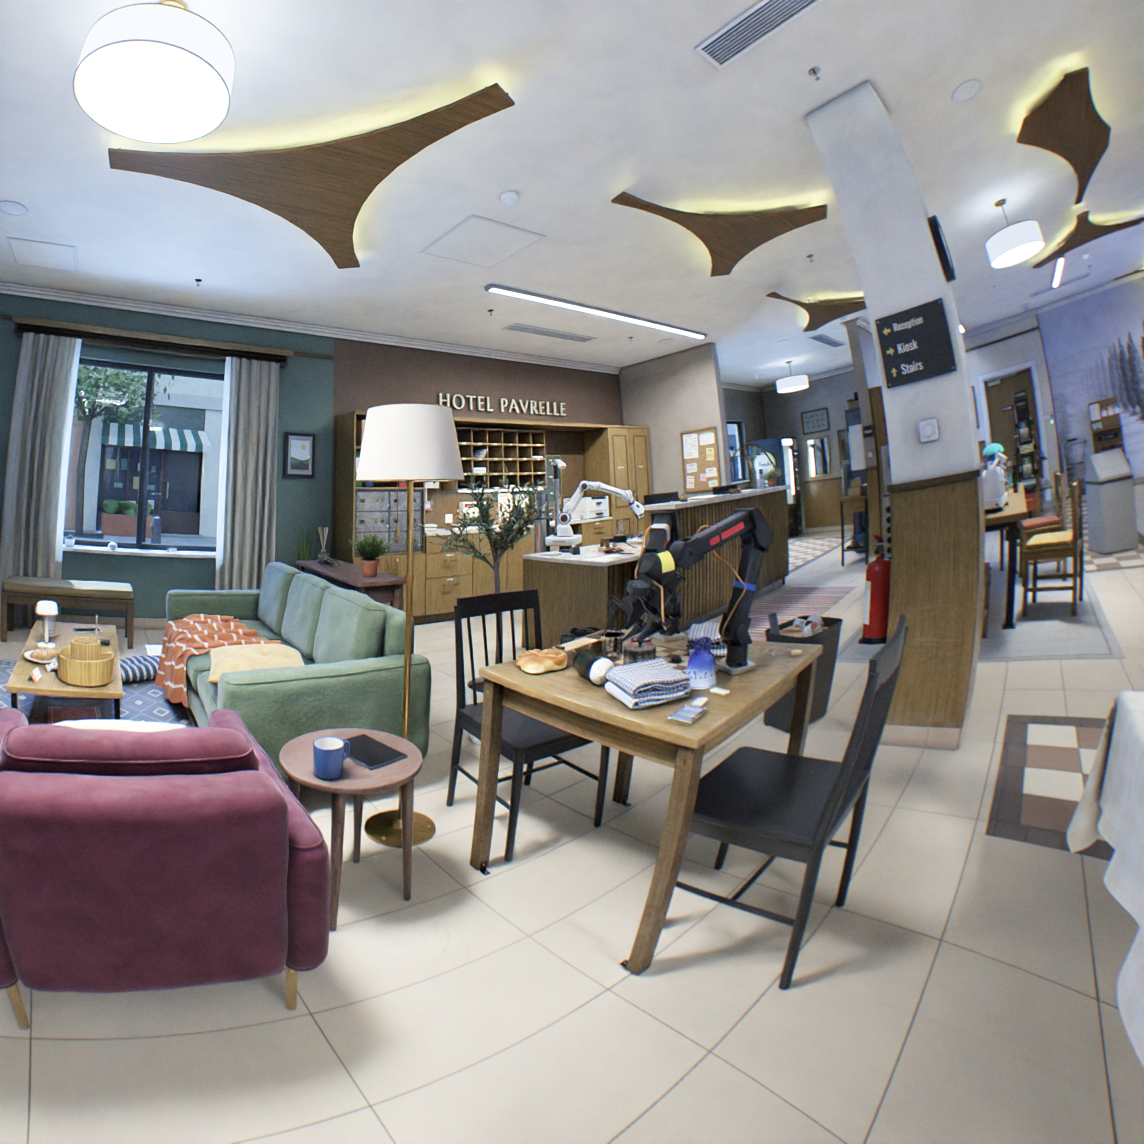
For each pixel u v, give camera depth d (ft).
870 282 5.482
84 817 2.101
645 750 2.979
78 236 11.849
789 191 8.576
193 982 1.849
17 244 12.140
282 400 17.223
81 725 3.863
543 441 19.723
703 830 2.525
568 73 6.649
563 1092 1.014
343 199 9.724
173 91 5.402
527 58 6.475
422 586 15.763
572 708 3.577
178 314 16.584
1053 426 10.838
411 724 6.011
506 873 3.807
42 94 7.179
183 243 12.266
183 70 5.097
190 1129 0.889
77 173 9.331
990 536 10.163
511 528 7.871
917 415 4.612
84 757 2.518
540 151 8.473
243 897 2.193
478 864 3.930
